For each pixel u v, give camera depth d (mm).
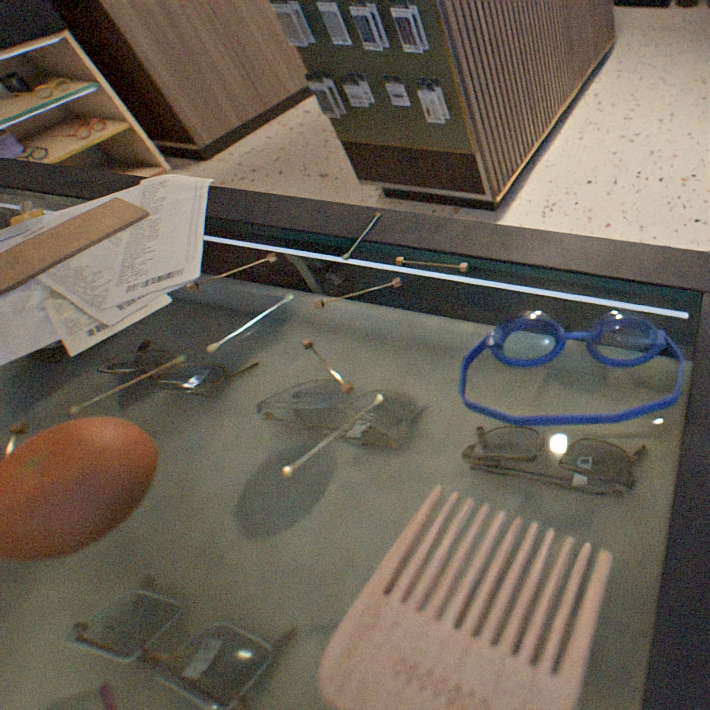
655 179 2000
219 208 477
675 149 2172
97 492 240
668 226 1769
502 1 1645
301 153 2270
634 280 383
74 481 235
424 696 199
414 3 1332
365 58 1512
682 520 251
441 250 418
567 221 1813
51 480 232
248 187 2069
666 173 2030
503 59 1698
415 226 444
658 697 201
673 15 3611
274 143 2353
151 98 2021
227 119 2245
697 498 259
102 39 1878
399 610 221
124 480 249
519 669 204
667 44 3163
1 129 1742
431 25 1388
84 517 235
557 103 2239
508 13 1704
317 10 1445
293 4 1426
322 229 446
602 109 2496
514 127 1852
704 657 210
